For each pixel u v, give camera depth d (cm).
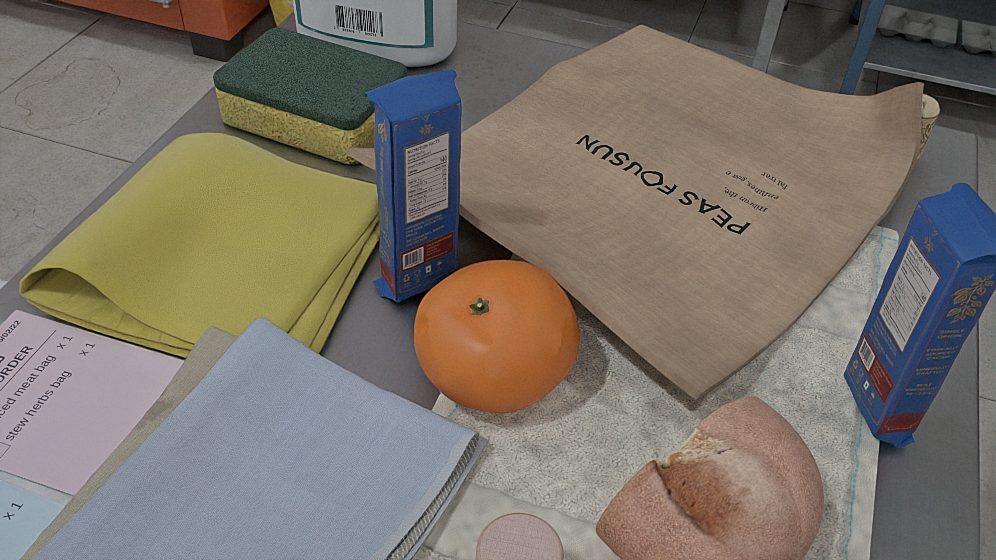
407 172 39.6
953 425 41.4
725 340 42.0
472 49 62.0
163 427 37.6
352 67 54.1
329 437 38.6
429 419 38.6
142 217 45.2
